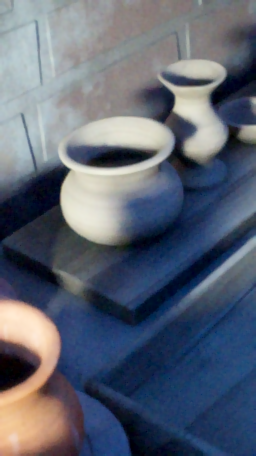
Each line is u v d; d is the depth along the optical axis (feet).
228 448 1.820
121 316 2.264
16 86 2.573
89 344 2.204
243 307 2.231
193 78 2.616
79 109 2.824
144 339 1.967
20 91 2.594
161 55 3.056
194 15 3.136
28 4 2.494
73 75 2.756
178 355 2.097
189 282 2.391
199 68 2.609
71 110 2.796
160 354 2.041
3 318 1.549
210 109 2.583
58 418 1.469
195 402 1.953
